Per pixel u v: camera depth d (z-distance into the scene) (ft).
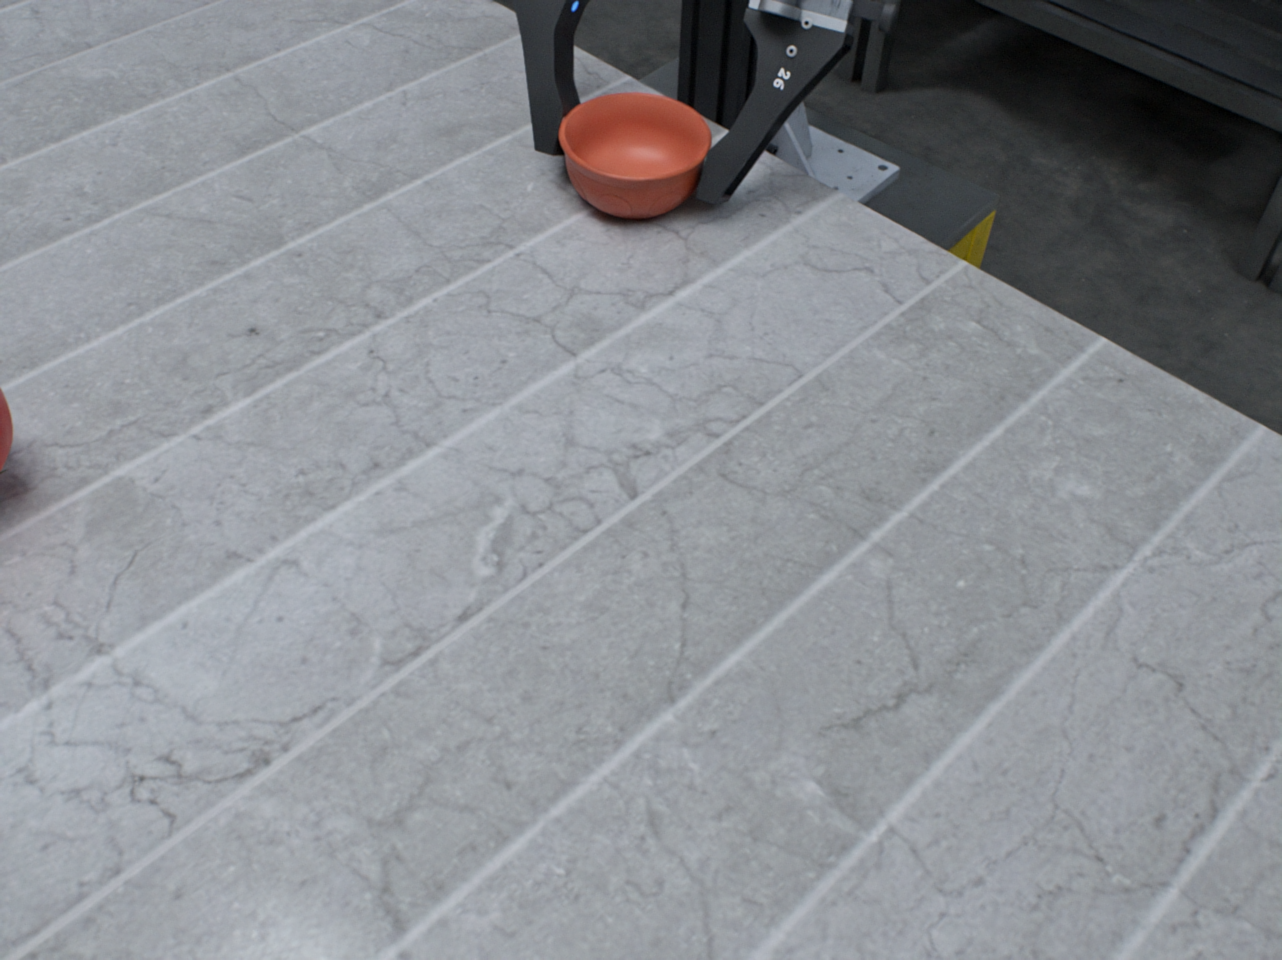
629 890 1.111
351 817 1.153
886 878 1.124
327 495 1.417
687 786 1.181
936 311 1.656
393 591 1.328
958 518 1.413
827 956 1.075
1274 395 5.371
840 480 1.448
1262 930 1.099
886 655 1.286
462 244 1.731
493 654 1.277
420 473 1.442
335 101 1.970
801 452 1.477
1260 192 6.386
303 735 1.209
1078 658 1.288
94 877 1.109
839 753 1.208
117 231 1.735
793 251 1.736
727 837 1.147
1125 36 5.781
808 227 1.774
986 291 1.686
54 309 1.622
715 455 1.471
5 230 1.731
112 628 1.288
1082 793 1.185
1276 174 6.498
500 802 1.166
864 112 6.817
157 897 1.098
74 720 1.215
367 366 1.561
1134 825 1.164
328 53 2.068
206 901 1.097
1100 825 1.163
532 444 1.477
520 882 1.114
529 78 1.750
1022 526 1.407
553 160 1.873
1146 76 7.134
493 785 1.178
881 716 1.237
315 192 1.806
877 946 1.082
